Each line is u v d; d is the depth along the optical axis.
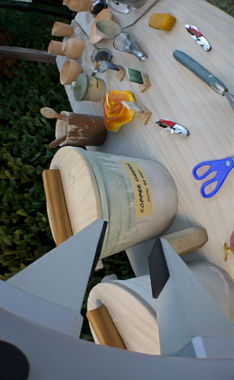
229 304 0.377
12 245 0.752
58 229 0.448
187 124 0.513
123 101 0.578
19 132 1.023
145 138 0.633
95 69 0.813
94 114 0.850
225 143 0.437
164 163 0.582
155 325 0.273
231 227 0.435
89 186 0.392
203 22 0.426
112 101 0.666
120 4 0.675
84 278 0.059
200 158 0.492
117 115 0.664
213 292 0.374
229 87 0.410
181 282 0.074
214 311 0.060
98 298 0.398
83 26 0.917
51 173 0.487
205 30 0.427
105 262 0.906
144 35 0.596
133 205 0.447
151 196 0.484
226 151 0.437
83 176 0.408
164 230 0.567
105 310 0.371
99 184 0.398
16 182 0.893
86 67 0.861
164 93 0.561
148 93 0.609
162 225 0.534
